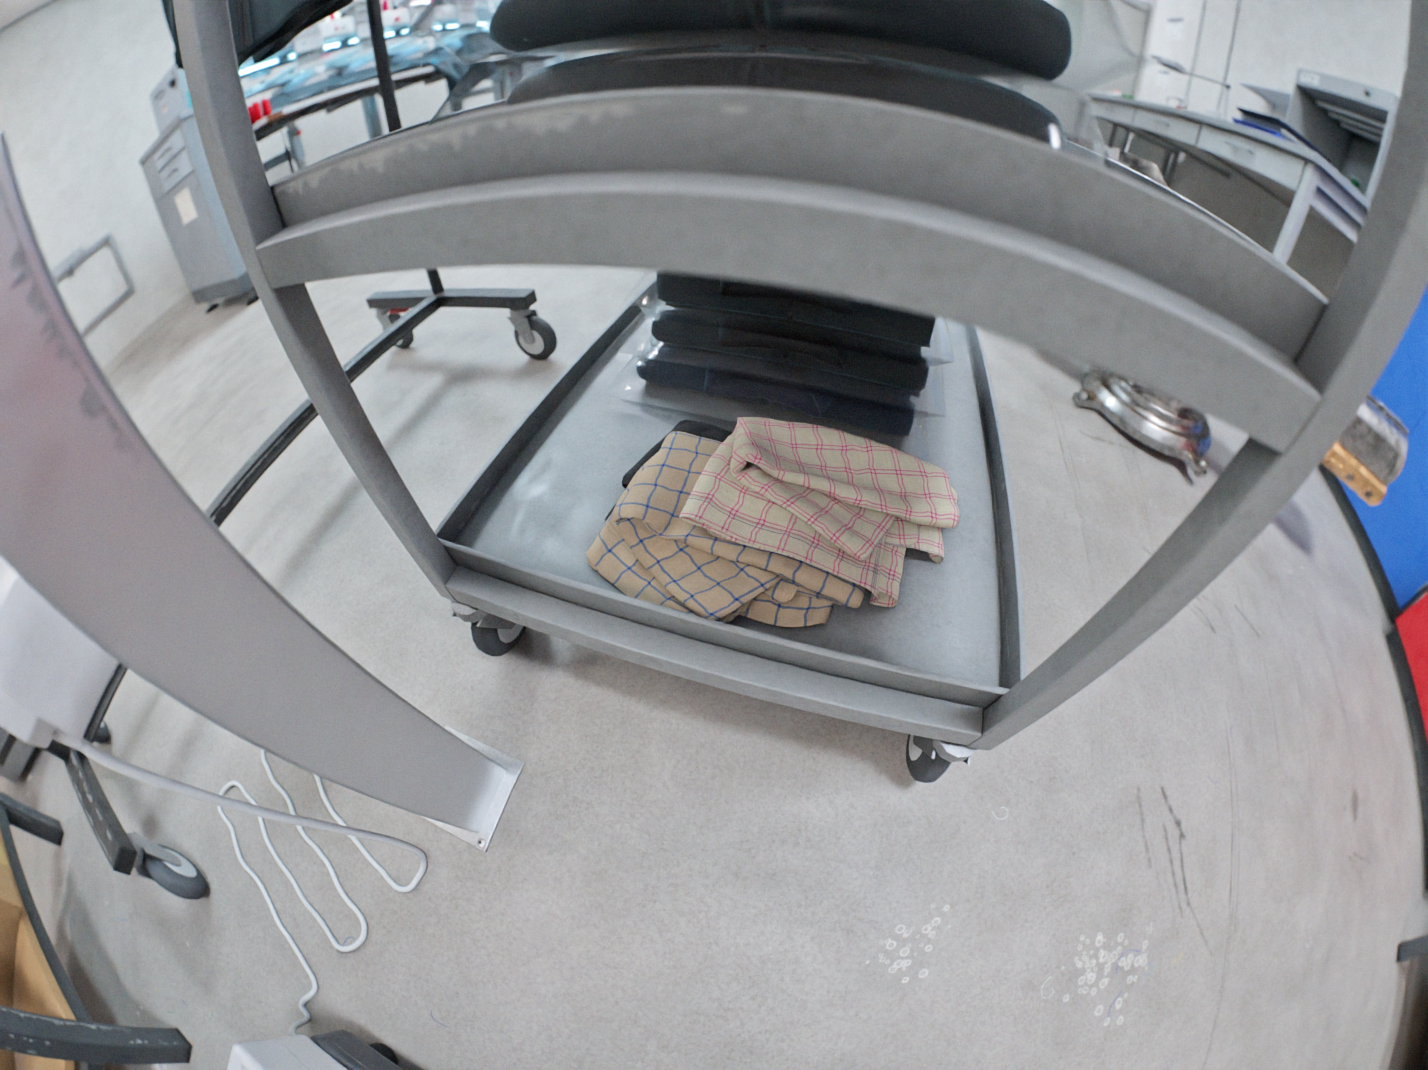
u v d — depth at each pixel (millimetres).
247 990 247
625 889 410
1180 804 412
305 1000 264
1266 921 267
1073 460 801
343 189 166
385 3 1470
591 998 336
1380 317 53
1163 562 186
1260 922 270
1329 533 703
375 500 350
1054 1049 261
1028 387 945
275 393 974
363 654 554
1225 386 107
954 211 126
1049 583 632
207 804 385
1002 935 360
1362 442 429
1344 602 568
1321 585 603
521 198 139
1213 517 152
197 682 145
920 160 119
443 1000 313
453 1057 272
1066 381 977
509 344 1016
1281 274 85
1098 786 449
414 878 386
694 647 407
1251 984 216
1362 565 632
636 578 444
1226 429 934
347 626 578
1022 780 466
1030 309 122
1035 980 321
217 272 1353
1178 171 1876
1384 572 558
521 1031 305
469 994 322
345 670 248
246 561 173
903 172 124
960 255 118
